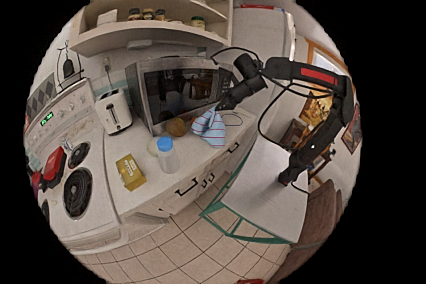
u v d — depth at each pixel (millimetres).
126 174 215
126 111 377
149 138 381
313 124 812
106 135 381
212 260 423
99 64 298
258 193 256
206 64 334
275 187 261
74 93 236
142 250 447
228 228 697
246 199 246
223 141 343
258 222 181
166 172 266
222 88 491
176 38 380
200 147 357
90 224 97
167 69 256
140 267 261
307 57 438
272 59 142
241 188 277
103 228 108
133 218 233
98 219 123
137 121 475
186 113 419
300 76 111
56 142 207
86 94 299
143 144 354
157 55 512
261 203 227
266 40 307
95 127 425
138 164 286
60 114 190
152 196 216
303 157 175
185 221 773
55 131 185
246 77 224
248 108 675
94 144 331
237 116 548
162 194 241
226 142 381
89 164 249
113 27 109
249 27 319
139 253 408
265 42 322
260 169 329
